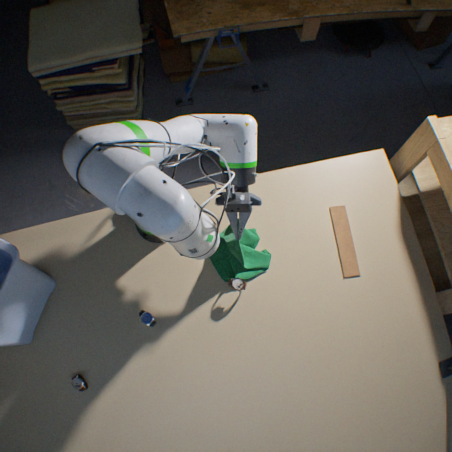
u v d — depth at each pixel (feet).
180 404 3.792
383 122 7.999
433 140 3.835
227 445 3.665
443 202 4.485
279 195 4.457
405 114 8.075
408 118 8.045
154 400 3.801
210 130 3.416
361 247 4.277
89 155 2.251
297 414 3.756
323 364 3.907
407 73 8.431
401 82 8.342
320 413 3.754
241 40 7.716
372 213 4.396
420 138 4.068
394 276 4.177
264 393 3.825
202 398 3.811
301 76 8.328
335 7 5.967
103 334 3.998
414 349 3.933
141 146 2.352
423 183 4.558
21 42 8.743
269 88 8.160
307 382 3.854
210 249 3.378
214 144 3.470
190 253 3.214
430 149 3.932
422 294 4.112
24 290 3.454
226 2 5.963
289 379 3.865
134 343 3.975
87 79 6.607
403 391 3.800
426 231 5.227
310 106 8.090
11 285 3.182
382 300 4.099
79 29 6.207
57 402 3.773
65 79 6.502
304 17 5.900
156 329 4.020
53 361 3.903
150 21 7.586
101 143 2.243
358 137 7.877
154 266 4.217
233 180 3.486
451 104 8.197
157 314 4.066
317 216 4.384
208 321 4.046
